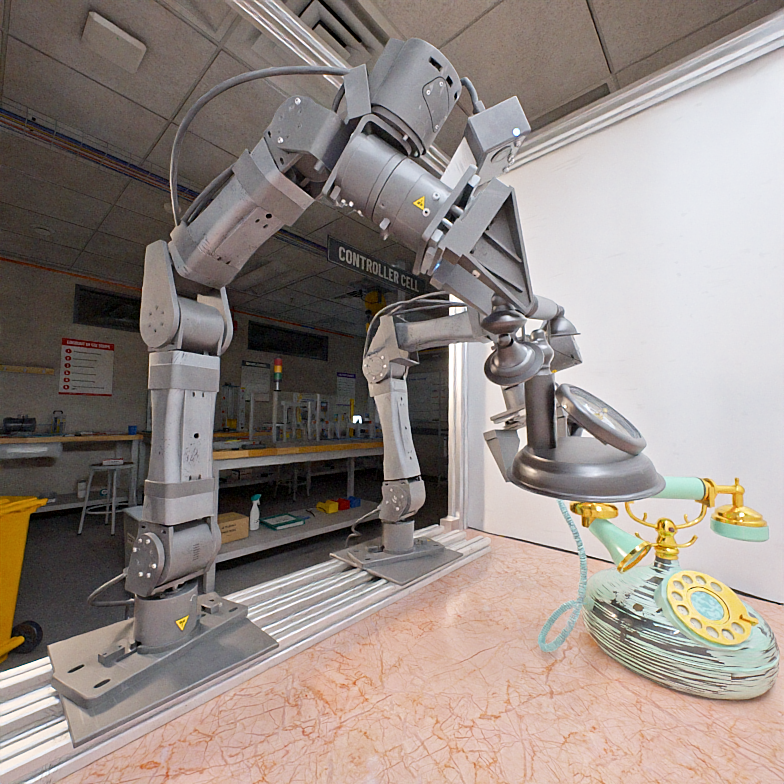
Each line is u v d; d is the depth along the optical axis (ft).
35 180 8.278
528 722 1.254
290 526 9.579
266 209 1.274
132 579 1.369
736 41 2.247
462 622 1.858
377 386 2.483
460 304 2.161
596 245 2.870
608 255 2.815
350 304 17.386
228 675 1.391
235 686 1.398
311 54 2.285
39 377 12.760
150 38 5.093
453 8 4.663
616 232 2.787
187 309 1.396
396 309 2.323
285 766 1.084
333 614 1.735
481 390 3.460
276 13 2.084
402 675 1.472
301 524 9.801
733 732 1.226
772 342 2.195
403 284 11.160
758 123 2.294
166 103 6.160
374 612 1.930
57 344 13.125
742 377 2.292
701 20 4.758
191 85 5.814
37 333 12.750
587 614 1.693
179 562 1.348
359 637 1.719
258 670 1.459
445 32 4.955
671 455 2.482
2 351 12.123
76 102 6.169
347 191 1.095
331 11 5.437
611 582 1.716
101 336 14.056
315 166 1.130
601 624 1.601
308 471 17.919
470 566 2.556
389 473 2.396
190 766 1.079
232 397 16.999
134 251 11.863
